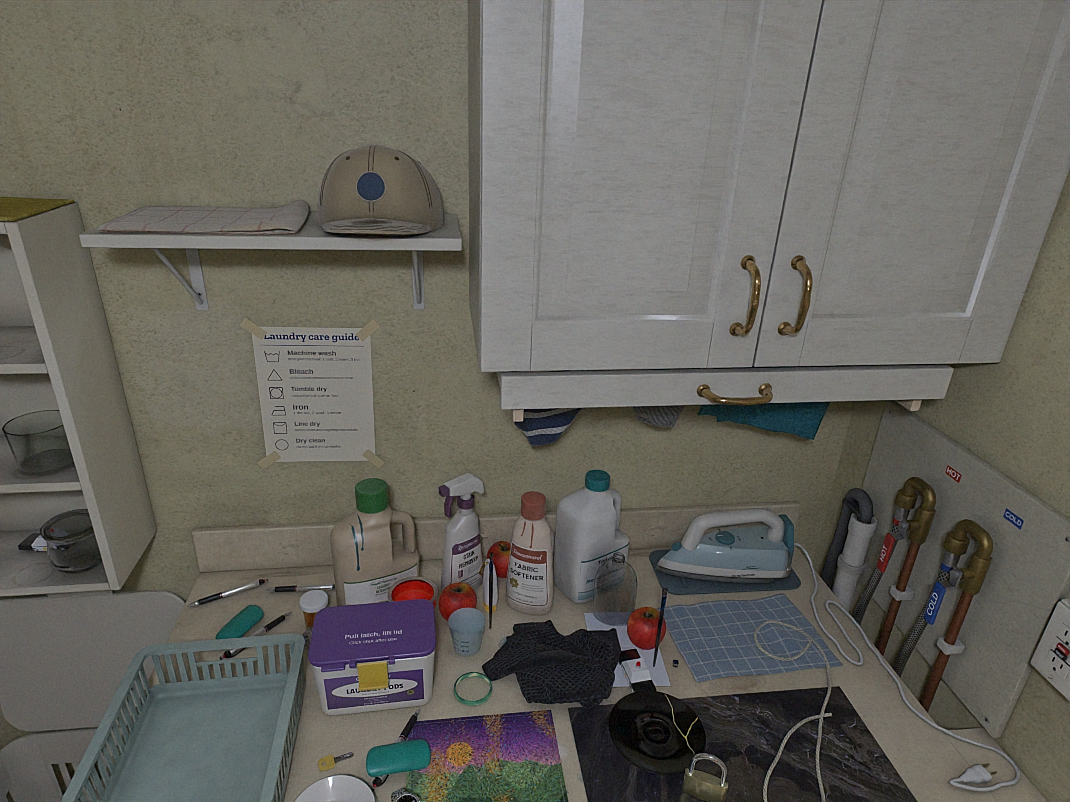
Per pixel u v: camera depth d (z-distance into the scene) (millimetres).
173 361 1215
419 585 1257
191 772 993
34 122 1034
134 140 1060
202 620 1270
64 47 999
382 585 1257
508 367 956
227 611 1293
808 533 1577
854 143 893
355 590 1241
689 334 970
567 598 1356
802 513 1549
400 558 1267
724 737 1076
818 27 822
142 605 1387
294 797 966
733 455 1457
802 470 1497
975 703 1116
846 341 1008
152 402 1242
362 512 1208
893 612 1269
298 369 1248
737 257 930
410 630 1091
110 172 1075
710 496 1495
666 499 1484
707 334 974
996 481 1061
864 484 1388
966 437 1138
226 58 1030
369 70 1060
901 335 1016
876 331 1007
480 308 929
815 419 1271
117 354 1197
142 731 1050
